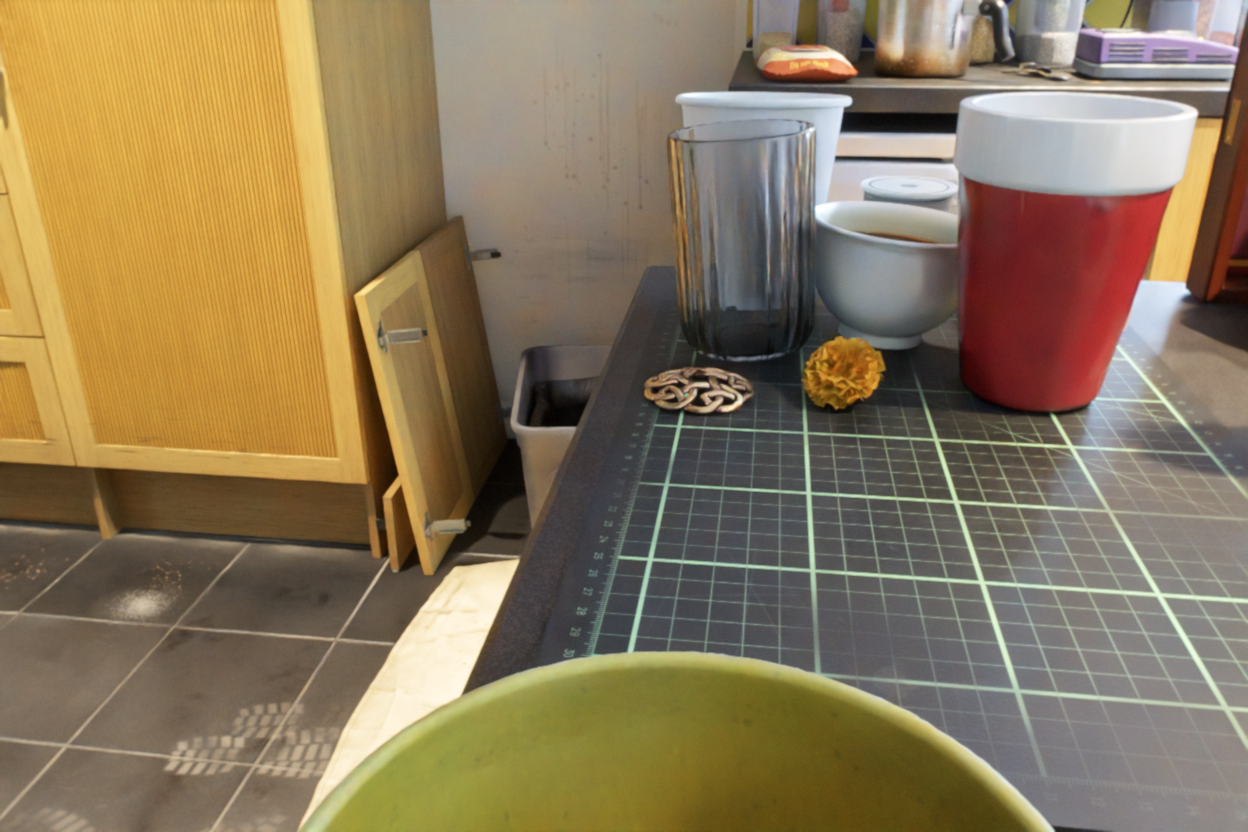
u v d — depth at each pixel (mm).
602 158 2229
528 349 2207
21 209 1803
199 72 1662
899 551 322
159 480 2081
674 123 2178
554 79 2175
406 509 2001
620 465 378
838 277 465
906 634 282
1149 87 1466
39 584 1952
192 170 1735
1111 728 247
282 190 1725
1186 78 1525
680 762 168
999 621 288
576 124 2207
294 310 1816
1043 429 404
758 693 162
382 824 144
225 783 1476
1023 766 236
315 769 1502
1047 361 401
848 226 511
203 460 1967
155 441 1969
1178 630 283
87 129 1729
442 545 2026
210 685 1676
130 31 1653
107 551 2060
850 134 1552
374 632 1805
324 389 1870
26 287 1866
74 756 1529
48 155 1760
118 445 1985
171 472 2069
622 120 2190
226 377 1889
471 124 2239
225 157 1716
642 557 320
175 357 1888
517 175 2271
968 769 142
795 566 314
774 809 166
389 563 2012
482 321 2376
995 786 138
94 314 1874
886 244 442
